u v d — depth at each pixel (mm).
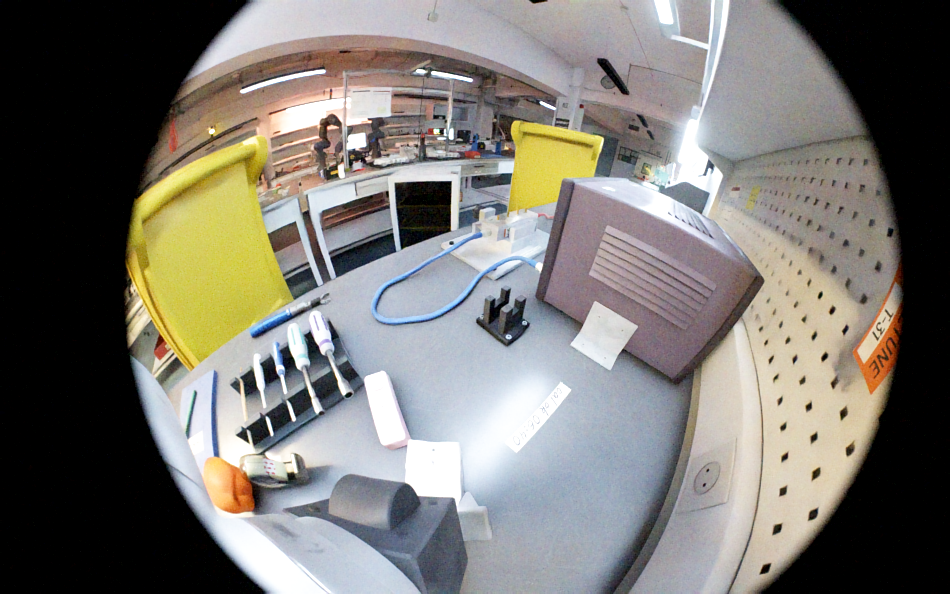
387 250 2054
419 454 166
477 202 2943
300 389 169
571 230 315
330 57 1448
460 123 5010
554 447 225
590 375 315
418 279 438
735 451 109
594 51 2174
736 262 177
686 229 214
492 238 512
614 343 342
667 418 256
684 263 226
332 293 362
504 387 285
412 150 1896
